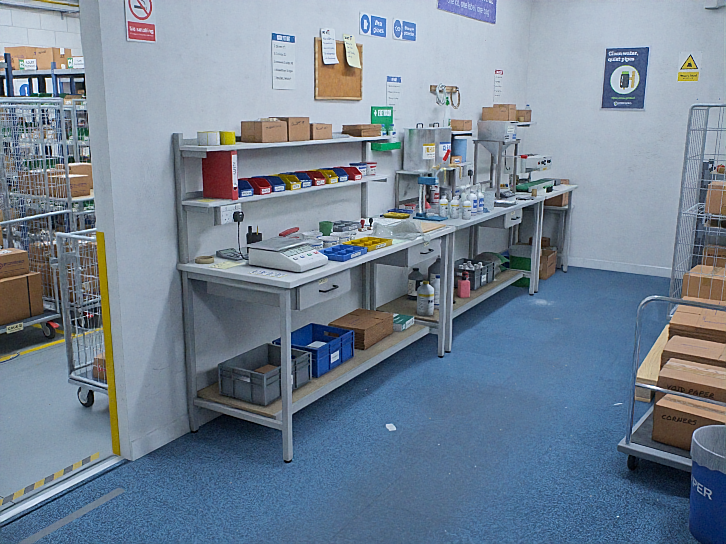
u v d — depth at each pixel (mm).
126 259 3246
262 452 3509
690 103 6836
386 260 4274
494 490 3181
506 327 5533
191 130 3495
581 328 5525
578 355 4923
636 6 6918
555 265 7337
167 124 3358
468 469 3363
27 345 5022
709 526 2760
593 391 4301
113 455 3465
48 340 5132
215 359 3853
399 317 4868
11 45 10037
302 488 3183
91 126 3118
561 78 7407
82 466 3357
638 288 6767
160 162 3349
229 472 3315
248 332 4068
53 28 10559
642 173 7176
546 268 7045
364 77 4800
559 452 3536
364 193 4921
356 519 2948
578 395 4239
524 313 5913
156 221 3373
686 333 4377
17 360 4729
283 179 3892
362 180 4516
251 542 2787
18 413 3923
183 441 3615
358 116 4795
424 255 4382
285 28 4020
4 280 4855
